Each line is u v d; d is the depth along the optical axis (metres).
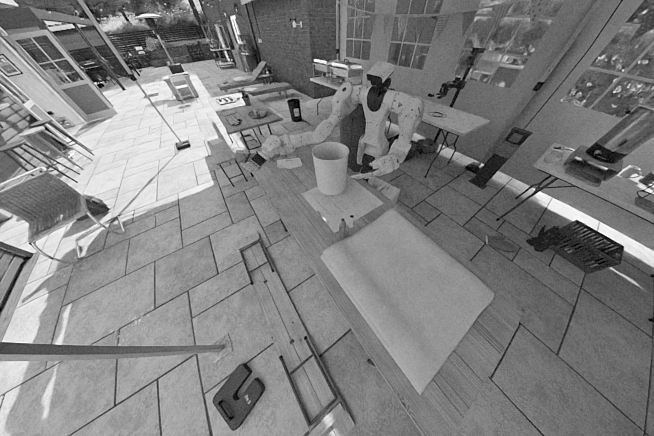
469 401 0.504
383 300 0.669
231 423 0.894
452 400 0.507
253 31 6.174
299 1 3.571
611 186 1.207
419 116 0.957
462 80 2.135
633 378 0.999
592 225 1.875
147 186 2.368
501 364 1.099
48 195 1.431
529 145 1.984
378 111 0.970
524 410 0.947
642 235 1.531
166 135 3.509
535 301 1.354
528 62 1.669
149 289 1.427
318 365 1.071
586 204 1.798
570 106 1.586
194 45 11.796
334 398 0.980
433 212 2.012
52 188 1.438
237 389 0.997
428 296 0.698
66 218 1.423
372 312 0.641
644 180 1.221
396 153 1.044
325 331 1.244
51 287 1.408
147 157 2.914
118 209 2.069
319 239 0.903
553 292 1.396
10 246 1.467
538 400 0.971
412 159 2.775
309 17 3.644
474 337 0.615
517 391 1.005
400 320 0.624
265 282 1.444
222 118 2.075
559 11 1.355
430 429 0.467
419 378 0.525
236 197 2.194
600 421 0.886
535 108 1.794
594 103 1.449
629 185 1.219
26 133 2.129
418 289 0.717
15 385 0.956
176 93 5.055
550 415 0.924
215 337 1.211
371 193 1.138
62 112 3.991
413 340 0.582
